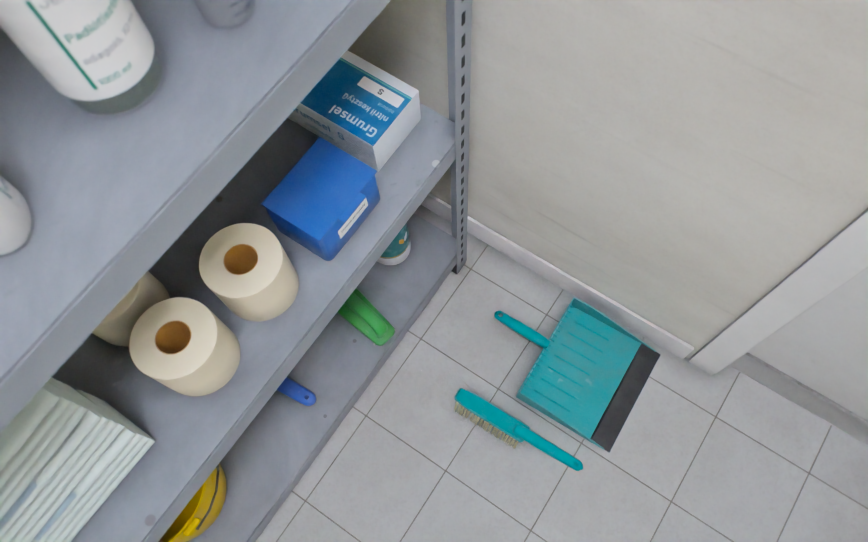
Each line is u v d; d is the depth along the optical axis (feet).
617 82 2.936
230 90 1.885
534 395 4.691
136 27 1.726
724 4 2.332
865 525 4.382
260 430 4.308
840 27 2.160
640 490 4.470
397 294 4.635
